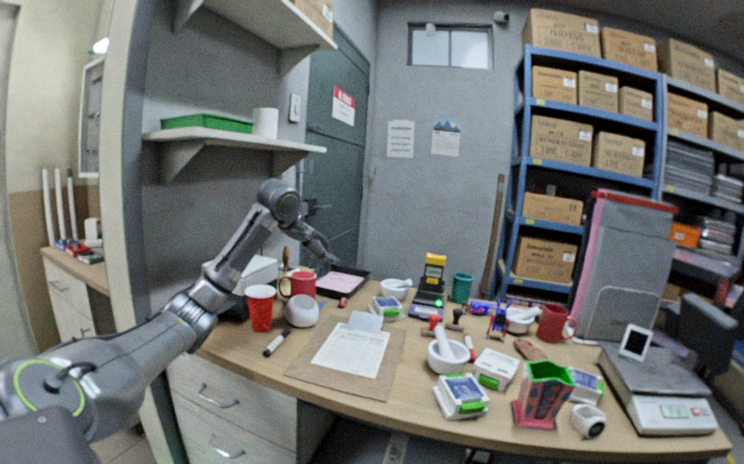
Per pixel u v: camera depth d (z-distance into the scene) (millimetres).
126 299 709
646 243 606
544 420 443
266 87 1087
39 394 166
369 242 2625
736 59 880
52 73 1075
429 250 2431
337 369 648
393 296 976
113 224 674
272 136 954
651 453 305
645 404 386
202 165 873
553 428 437
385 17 2181
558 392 426
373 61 2235
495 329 773
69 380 208
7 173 984
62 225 1276
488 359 629
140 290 713
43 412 121
